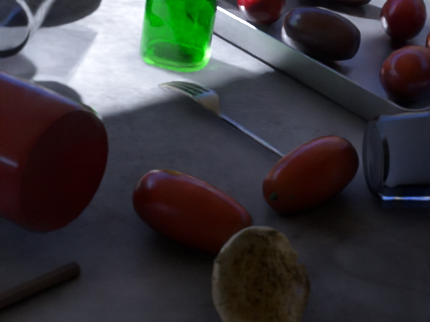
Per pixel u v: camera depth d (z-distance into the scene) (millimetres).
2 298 666
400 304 740
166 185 743
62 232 750
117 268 725
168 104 936
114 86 949
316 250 780
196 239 736
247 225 741
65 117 687
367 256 783
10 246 727
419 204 859
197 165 856
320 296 734
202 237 734
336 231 806
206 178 841
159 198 739
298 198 801
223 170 856
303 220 812
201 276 732
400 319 725
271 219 806
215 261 685
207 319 694
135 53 1013
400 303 741
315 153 818
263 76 1014
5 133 678
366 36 1131
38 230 695
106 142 727
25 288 677
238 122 928
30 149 670
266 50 1029
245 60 1038
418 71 983
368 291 747
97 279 711
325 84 987
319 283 746
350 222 820
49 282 690
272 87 997
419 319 728
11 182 670
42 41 1003
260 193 835
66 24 1044
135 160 848
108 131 880
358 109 967
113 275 717
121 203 793
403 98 988
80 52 996
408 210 848
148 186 746
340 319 715
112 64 985
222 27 1063
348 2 1179
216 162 865
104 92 936
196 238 735
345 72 1045
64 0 1092
